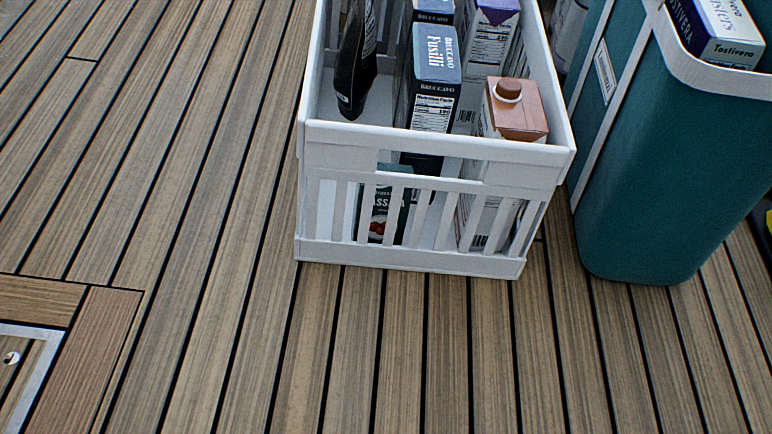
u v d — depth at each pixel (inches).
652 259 30.52
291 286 30.01
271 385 26.65
